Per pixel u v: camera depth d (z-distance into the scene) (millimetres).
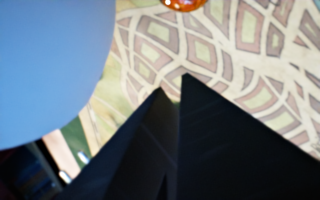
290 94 186
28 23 139
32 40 141
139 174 68
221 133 57
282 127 207
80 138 392
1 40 135
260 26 168
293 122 199
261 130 52
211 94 70
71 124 379
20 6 136
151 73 240
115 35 233
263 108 204
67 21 149
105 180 62
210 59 201
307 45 161
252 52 181
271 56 176
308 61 167
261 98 200
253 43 177
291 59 171
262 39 172
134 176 67
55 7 144
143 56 232
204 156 54
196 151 56
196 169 52
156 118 81
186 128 64
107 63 260
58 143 452
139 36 220
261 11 162
